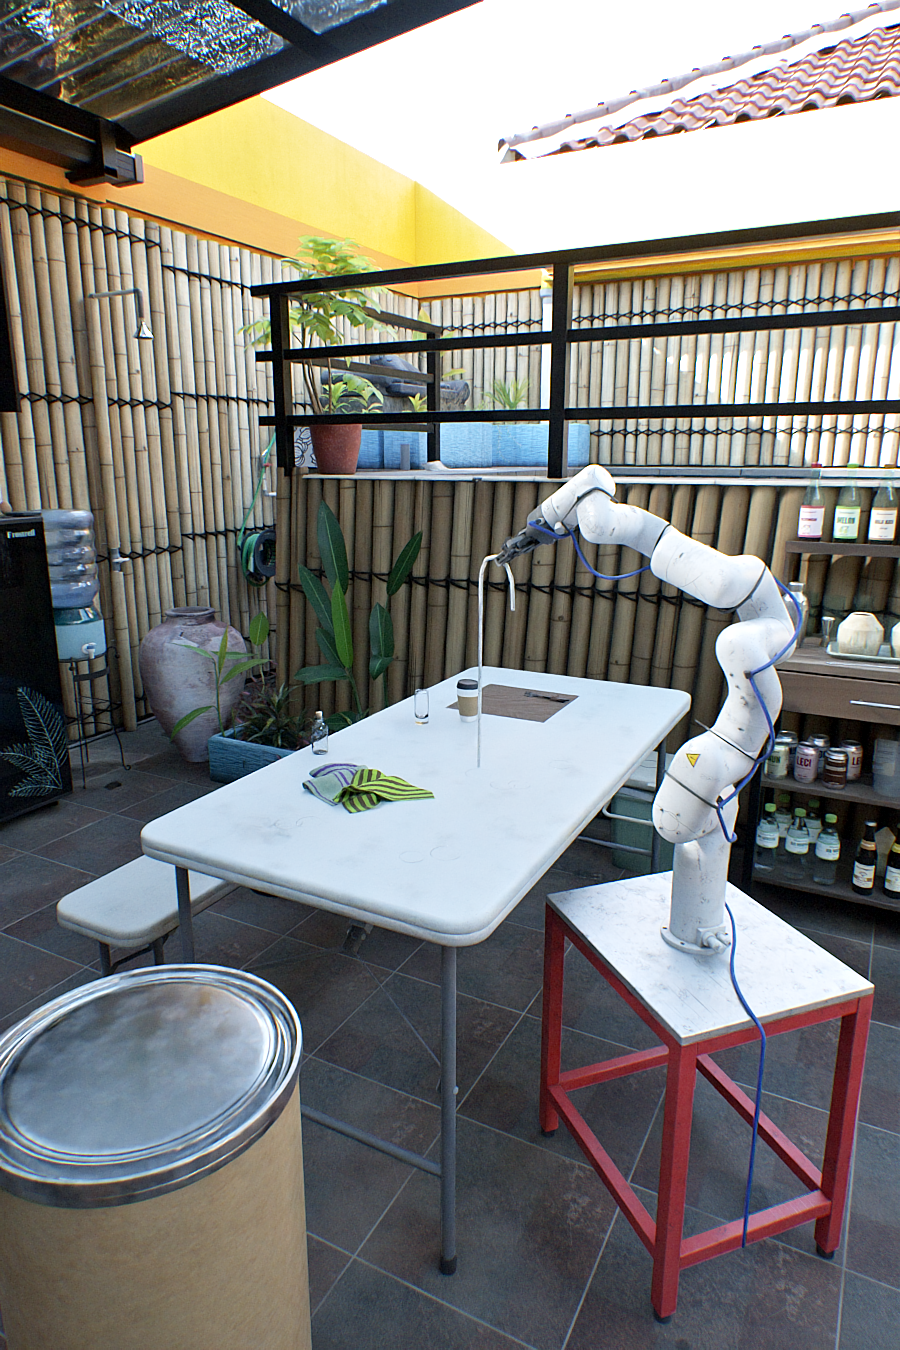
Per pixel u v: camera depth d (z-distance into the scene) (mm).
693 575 1428
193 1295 1026
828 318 2716
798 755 2615
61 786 3531
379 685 3833
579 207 6051
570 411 3171
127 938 1848
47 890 2904
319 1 3183
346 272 3752
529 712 2381
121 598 4400
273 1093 1092
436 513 3509
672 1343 1424
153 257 4434
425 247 6656
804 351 5541
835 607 2871
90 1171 973
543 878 2985
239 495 5192
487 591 3489
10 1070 1128
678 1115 1351
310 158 5485
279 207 5282
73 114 3670
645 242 2913
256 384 5247
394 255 6453
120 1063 1136
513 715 2354
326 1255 1580
